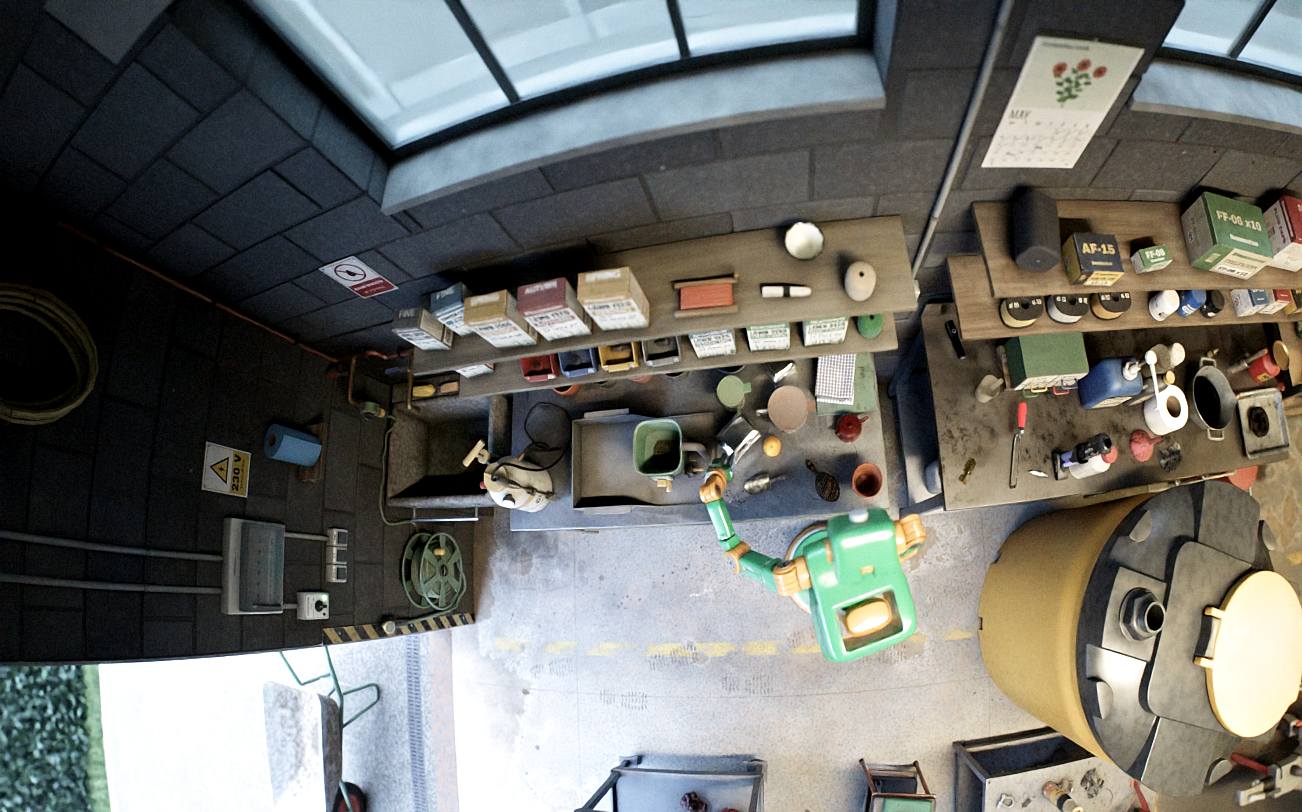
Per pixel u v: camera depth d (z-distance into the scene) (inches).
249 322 61.09
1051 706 61.86
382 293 62.11
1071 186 42.66
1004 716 86.57
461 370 68.39
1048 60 29.19
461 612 112.88
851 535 42.96
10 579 27.47
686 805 87.41
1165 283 40.22
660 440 74.23
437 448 100.38
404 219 48.42
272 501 66.49
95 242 37.25
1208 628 41.85
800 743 95.89
